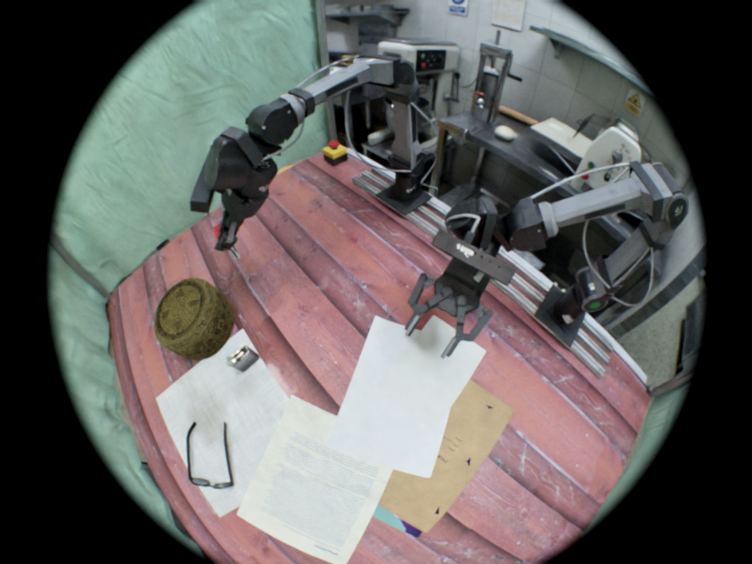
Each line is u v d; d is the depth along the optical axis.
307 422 0.449
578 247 1.533
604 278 0.382
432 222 0.738
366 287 0.624
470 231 0.371
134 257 0.646
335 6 1.537
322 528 0.329
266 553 0.276
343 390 0.491
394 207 0.745
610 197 0.258
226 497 0.341
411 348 0.536
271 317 0.580
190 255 0.691
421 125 1.560
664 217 0.222
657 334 1.318
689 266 0.473
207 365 0.504
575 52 0.759
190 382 0.477
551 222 0.318
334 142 0.876
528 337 0.543
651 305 0.715
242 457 0.399
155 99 0.414
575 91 0.948
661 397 0.358
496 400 0.465
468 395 0.475
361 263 0.664
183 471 0.358
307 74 0.702
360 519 0.344
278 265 0.663
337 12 1.533
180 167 0.616
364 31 1.623
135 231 0.615
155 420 0.414
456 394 0.477
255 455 0.404
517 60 1.090
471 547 0.291
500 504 0.343
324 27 0.573
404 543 0.311
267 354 0.529
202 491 0.338
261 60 0.574
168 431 0.406
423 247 0.692
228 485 0.336
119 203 0.516
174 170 0.602
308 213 0.772
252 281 0.636
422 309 0.413
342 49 2.048
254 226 0.748
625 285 1.089
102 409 0.326
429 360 0.518
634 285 0.820
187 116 0.534
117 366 0.473
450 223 0.385
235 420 0.441
